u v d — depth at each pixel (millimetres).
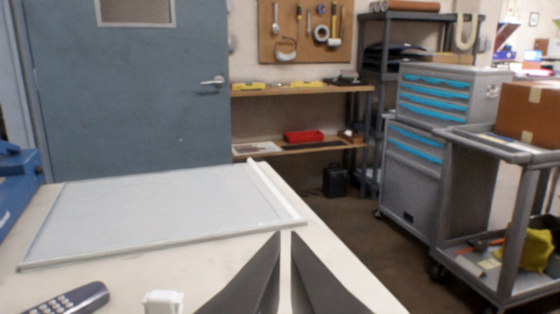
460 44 2775
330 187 2943
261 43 2674
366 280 540
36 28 1606
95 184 848
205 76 2036
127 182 861
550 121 1533
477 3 3060
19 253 598
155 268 565
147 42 1846
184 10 1893
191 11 1911
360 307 79
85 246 596
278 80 2820
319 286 88
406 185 2311
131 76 1850
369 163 3317
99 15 1710
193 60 1982
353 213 2729
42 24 1613
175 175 907
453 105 1960
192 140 2094
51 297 497
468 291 1884
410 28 3076
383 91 2702
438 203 1862
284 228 684
